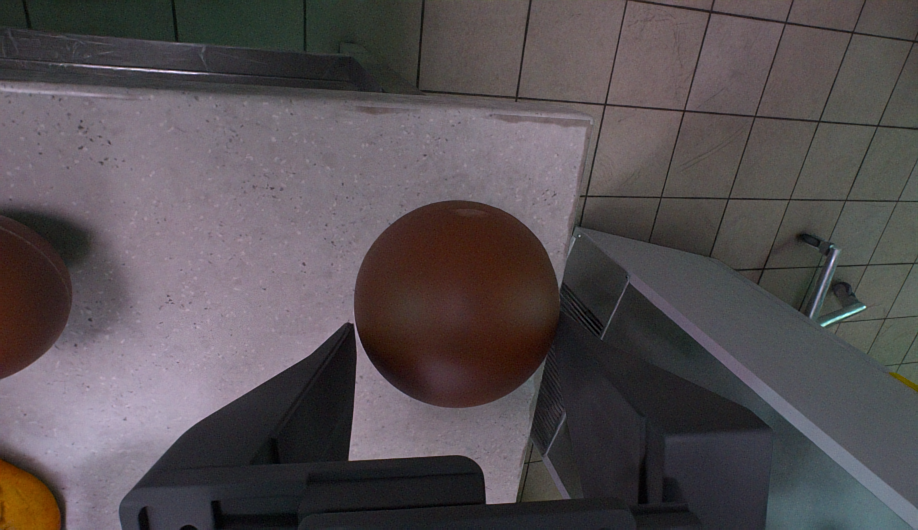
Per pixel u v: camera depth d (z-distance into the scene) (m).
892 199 1.521
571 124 0.260
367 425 0.306
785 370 0.809
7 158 0.200
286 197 0.237
